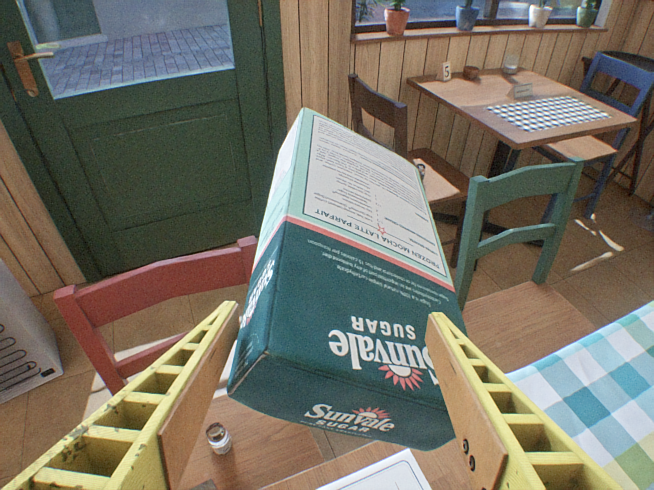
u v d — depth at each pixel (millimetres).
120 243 1736
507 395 91
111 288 632
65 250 1645
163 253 1864
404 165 245
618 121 1405
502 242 1008
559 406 571
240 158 1718
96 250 1708
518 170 893
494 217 2152
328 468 515
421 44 1677
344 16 1477
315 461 783
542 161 2550
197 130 1555
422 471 509
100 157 1467
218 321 121
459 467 511
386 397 122
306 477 506
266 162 1768
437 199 1486
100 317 653
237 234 1966
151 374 91
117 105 1370
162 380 93
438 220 2102
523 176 904
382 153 237
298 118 230
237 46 1403
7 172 1349
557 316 1056
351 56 1596
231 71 1455
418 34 1612
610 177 2121
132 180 1579
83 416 1302
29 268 1626
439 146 2109
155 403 81
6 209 1430
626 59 1992
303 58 1527
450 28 1724
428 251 189
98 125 1396
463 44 1754
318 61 1558
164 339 1554
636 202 2280
